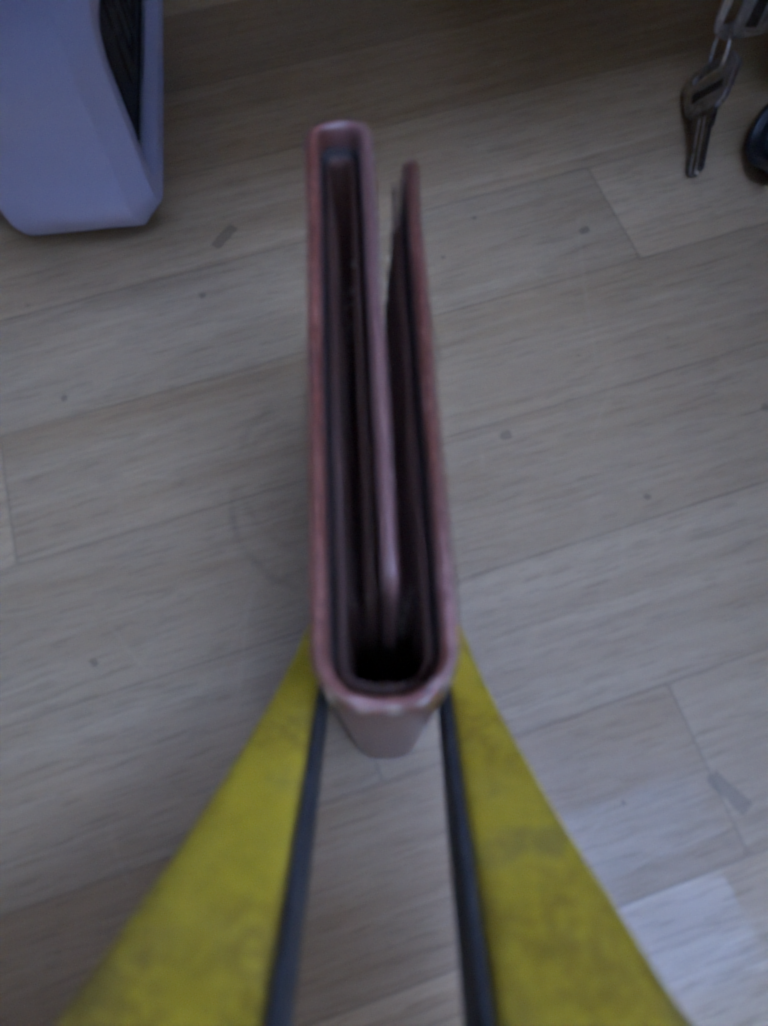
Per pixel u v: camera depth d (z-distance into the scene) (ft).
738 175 0.806
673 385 0.704
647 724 0.583
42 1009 0.514
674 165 0.813
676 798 0.562
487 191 0.802
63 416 0.698
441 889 0.540
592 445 0.680
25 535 0.652
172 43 0.901
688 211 0.787
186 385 0.710
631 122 0.840
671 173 0.809
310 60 0.886
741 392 0.700
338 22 0.912
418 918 0.532
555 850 0.270
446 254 0.769
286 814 0.284
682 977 0.516
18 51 0.567
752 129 0.799
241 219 0.791
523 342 0.725
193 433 0.690
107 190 0.686
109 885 0.543
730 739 0.578
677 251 0.767
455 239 0.776
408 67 0.879
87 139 0.633
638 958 0.231
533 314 0.738
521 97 0.857
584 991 0.220
